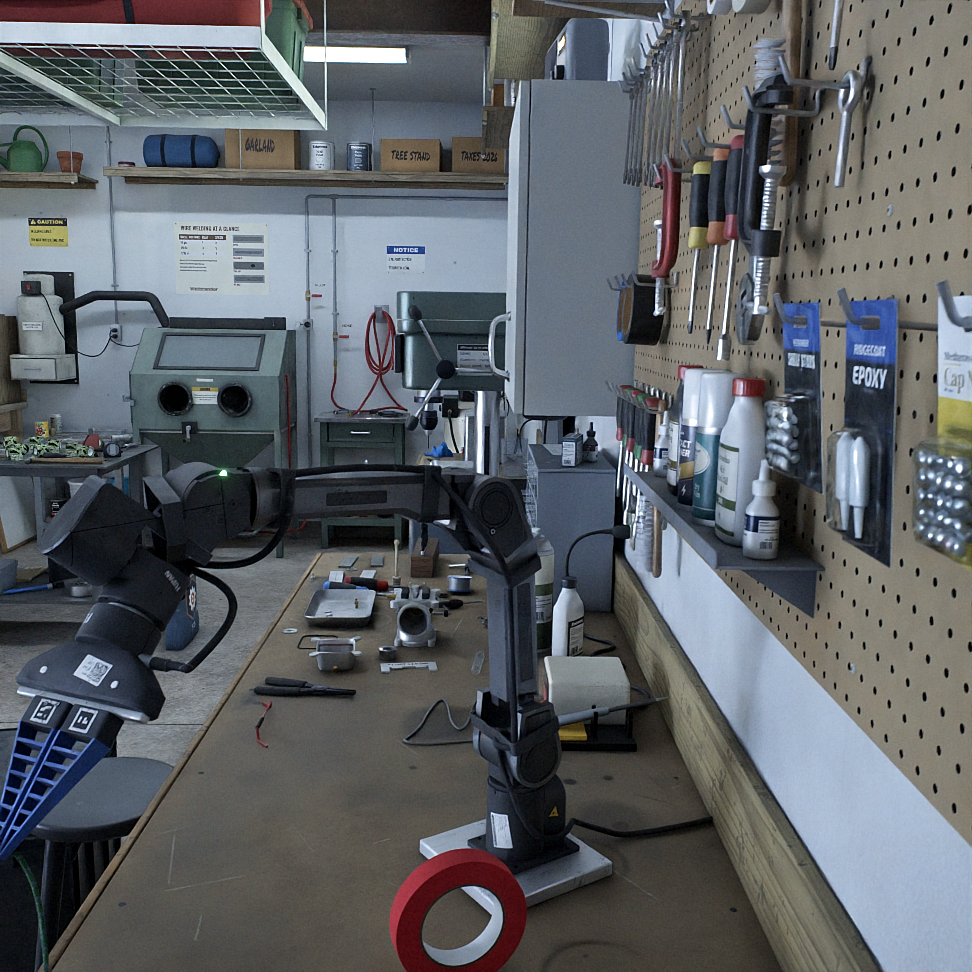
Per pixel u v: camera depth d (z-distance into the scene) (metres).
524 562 1.024
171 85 3.403
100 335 6.608
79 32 2.652
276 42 3.381
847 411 0.622
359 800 1.255
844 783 0.840
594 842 1.163
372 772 1.333
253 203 6.477
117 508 0.789
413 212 6.496
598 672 1.508
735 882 1.085
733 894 1.063
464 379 2.740
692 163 1.367
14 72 2.998
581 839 1.169
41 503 6.394
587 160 1.805
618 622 2.010
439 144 6.123
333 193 6.472
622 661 1.781
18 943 2.114
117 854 1.122
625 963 0.946
